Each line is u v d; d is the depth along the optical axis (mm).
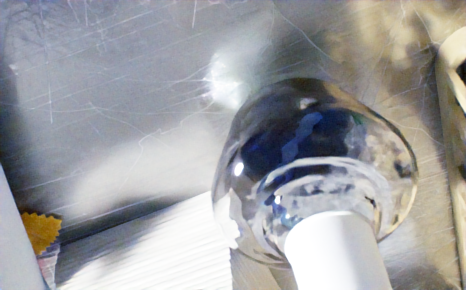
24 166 257
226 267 241
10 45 220
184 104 246
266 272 317
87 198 273
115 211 281
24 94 234
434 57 246
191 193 279
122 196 275
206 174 272
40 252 285
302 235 198
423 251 328
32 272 258
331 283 180
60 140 250
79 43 222
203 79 239
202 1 217
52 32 218
